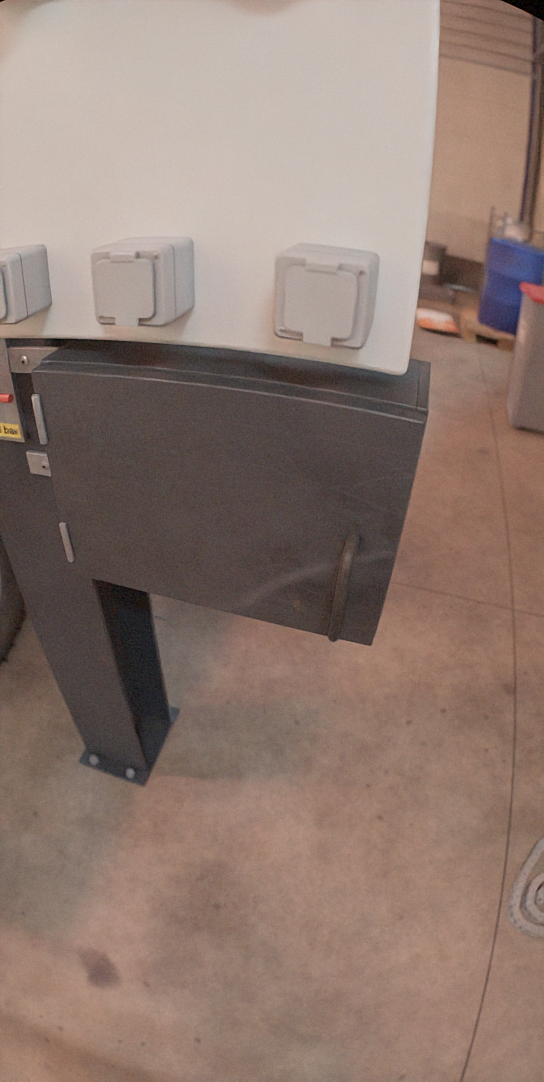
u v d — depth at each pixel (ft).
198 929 3.861
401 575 7.100
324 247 1.238
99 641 3.637
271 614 2.133
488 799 4.742
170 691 5.717
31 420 2.534
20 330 1.710
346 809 4.746
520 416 10.258
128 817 4.631
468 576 7.109
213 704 5.614
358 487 1.644
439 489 8.620
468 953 3.585
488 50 12.516
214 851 4.425
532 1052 2.707
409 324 1.357
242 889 4.158
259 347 1.537
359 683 5.835
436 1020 3.134
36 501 2.912
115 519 2.050
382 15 0.756
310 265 1.141
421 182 1.074
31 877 4.077
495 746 5.192
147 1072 2.809
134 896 4.054
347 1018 3.231
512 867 4.171
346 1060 2.925
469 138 15.905
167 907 4.000
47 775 4.886
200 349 1.765
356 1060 2.919
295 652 6.145
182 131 1.127
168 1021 3.197
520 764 5.008
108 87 1.051
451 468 9.126
